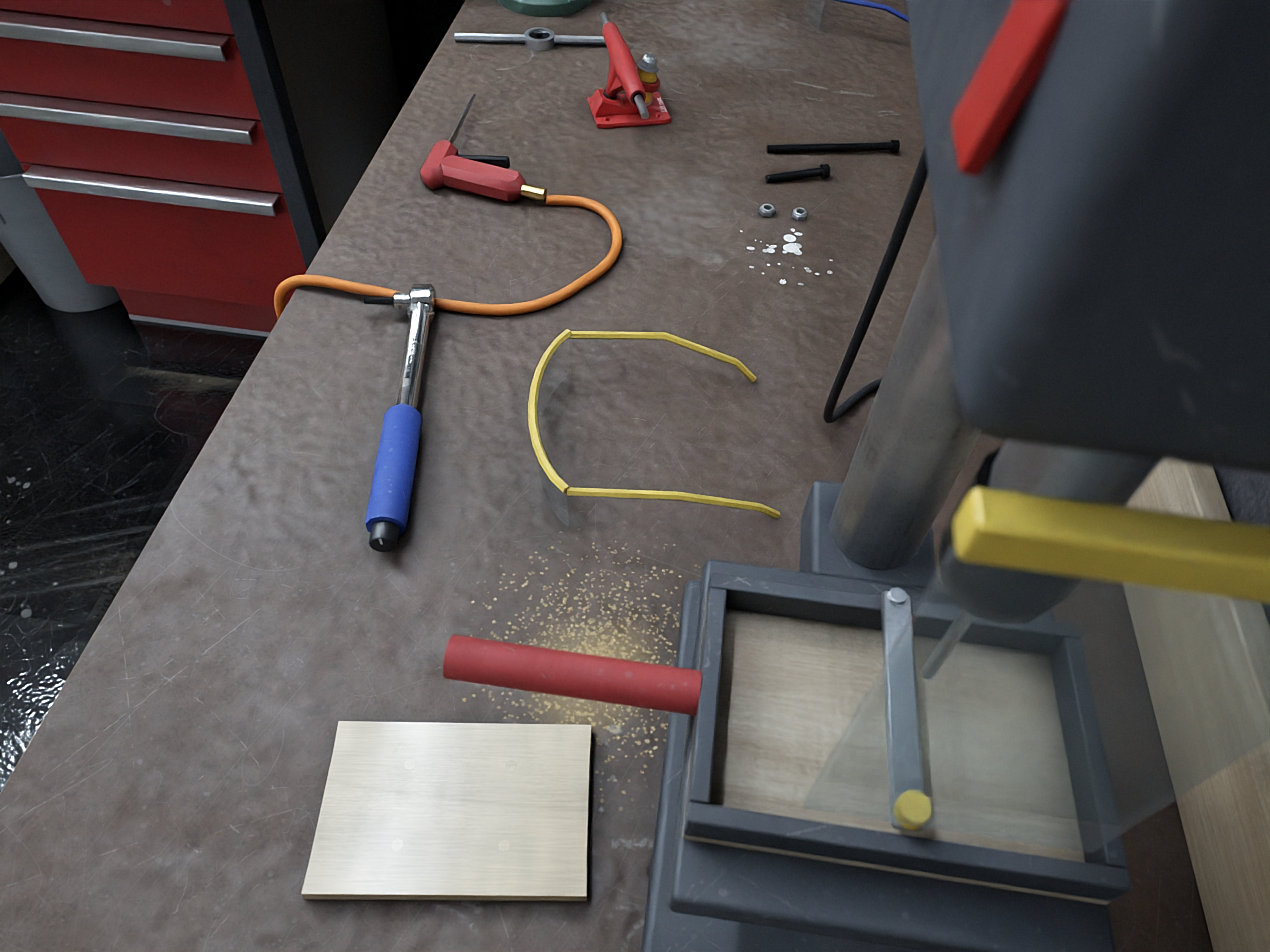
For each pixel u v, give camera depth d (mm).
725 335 706
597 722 500
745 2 1086
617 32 892
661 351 692
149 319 1979
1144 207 117
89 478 1704
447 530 578
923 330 312
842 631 382
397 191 810
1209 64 102
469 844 446
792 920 315
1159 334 133
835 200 830
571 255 762
